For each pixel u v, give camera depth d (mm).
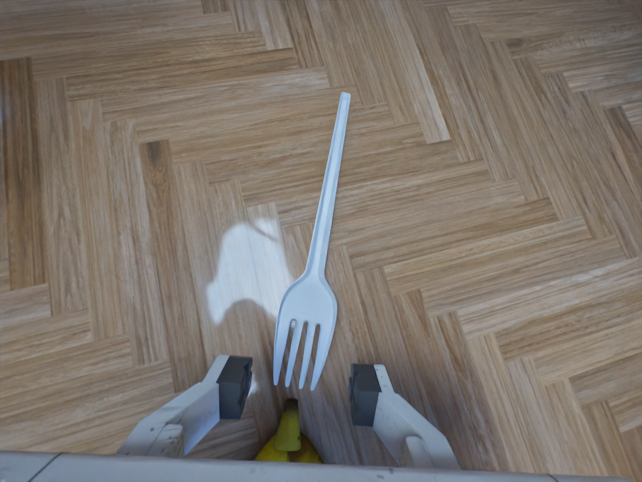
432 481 57
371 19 209
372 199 179
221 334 153
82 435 138
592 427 162
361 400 93
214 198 169
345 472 58
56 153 165
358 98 193
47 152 165
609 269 184
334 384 154
